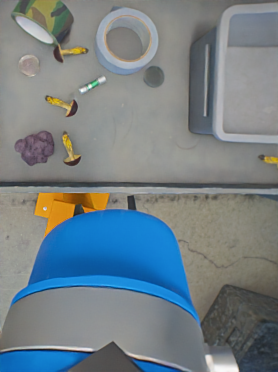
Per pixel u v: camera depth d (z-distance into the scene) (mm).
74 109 442
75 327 62
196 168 473
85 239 106
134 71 430
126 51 437
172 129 461
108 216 114
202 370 57
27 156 453
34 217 1386
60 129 483
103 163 489
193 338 63
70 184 482
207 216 1294
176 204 1297
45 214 1363
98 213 119
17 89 473
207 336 1356
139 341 57
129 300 66
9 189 474
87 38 439
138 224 107
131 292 68
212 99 361
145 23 383
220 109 336
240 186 448
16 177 512
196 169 473
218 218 1290
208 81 363
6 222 1407
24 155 455
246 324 1132
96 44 412
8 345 69
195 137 460
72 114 450
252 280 1353
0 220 1408
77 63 452
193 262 1361
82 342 58
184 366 54
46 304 72
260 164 456
